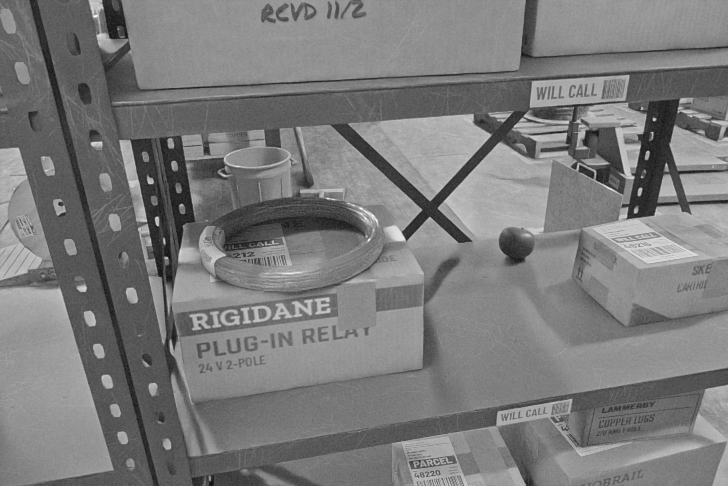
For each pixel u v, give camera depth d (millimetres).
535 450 1029
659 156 1127
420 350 774
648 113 1097
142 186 962
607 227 946
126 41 829
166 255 1024
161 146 941
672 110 1079
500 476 999
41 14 442
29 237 2838
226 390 738
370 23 523
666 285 849
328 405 732
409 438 719
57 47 453
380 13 521
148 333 578
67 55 457
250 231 837
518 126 4731
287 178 2938
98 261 544
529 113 5019
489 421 735
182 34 504
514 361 803
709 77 586
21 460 662
